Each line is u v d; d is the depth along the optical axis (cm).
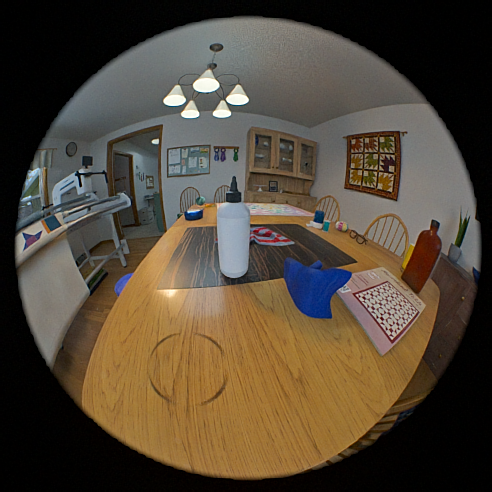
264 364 12.7
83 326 49.8
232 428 5.2
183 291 23.5
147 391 6.8
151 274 26.8
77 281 47.7
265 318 19.3
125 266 143.0
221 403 7.9
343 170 162.4
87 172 55.7
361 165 124.4
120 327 13.3
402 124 40.8
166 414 5.1
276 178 242.5
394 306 16.7
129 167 237.9
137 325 14.8
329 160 184.8
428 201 49.7
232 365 12.4
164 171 192.1
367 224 140.6
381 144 82.2
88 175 56.8
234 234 22.8
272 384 10.2
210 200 238.0
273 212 91.4
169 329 15.8
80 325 48.4
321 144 190.1
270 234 47.9
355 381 8.0
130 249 190.6
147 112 109.9
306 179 237.7
